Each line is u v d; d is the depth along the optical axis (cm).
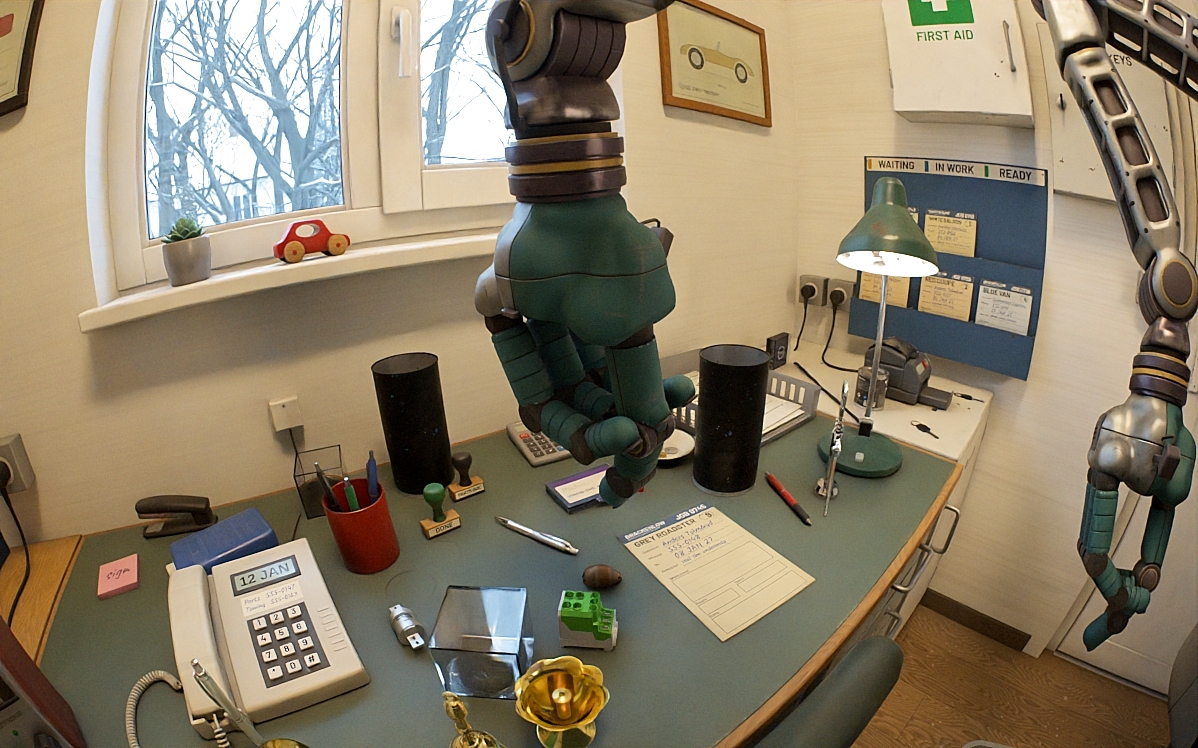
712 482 65.9
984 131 78.3
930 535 70.5
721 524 59.2
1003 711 62.7
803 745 17.8
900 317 105.7
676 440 80.9
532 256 29.8
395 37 69.6
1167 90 28.5
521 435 83.9
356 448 76.3
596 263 29.8
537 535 58.4
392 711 33.1
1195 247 34.9
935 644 94.4
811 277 130.1
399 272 74.4
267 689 30.1
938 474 62.1
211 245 63.6
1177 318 18.1
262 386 65.1
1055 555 72.9
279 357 65.9
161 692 27.1
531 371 37.1
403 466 66.8
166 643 33.6
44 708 12.5
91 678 23.9
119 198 51.2
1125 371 56.3
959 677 80.2
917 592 89.3
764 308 132.2
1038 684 63.6
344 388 73.2
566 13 23.9
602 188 29.7
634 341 32.4
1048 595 73.0
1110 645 51.8
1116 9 16.9
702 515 61.5
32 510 39.8
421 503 66.9
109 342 48.4
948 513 79.1
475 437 88.1
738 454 63.4
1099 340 62.4
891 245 45.1
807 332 140.2
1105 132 24.1
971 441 74.3
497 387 89.6
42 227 37.1
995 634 86.1
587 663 39.7
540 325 39.0
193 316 56.5
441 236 87.7
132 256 55.0
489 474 75.0
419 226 84.5
